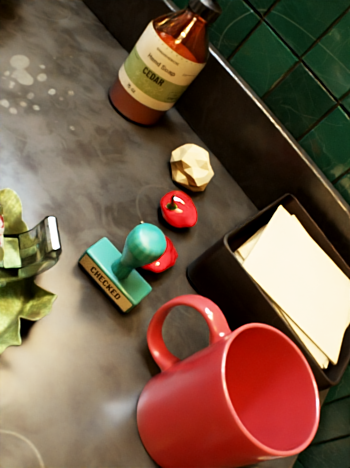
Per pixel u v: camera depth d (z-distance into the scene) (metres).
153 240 0.282
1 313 0.265
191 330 0.355
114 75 0.493
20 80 0.393
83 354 0.286
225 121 0.500
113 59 0.511
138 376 0.302
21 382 0.251
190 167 0.435
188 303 0.267
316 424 0.243
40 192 0.338
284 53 0.451
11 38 0.418
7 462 0.221
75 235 0.336
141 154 0.442
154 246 0.280
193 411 0.235
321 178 0.462
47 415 0.249
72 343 0.286
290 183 0.483
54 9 0.497
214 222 0.454
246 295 0.350
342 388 0.571
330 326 0.386
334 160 0.465
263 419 0.287
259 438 0.277
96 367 0.287
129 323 0.322
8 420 0.234
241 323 0.363
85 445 0.252
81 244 0.335
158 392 0.271
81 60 0.470
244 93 0.473
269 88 0.477
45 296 0.271
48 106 0.397
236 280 0.350
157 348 0.304
